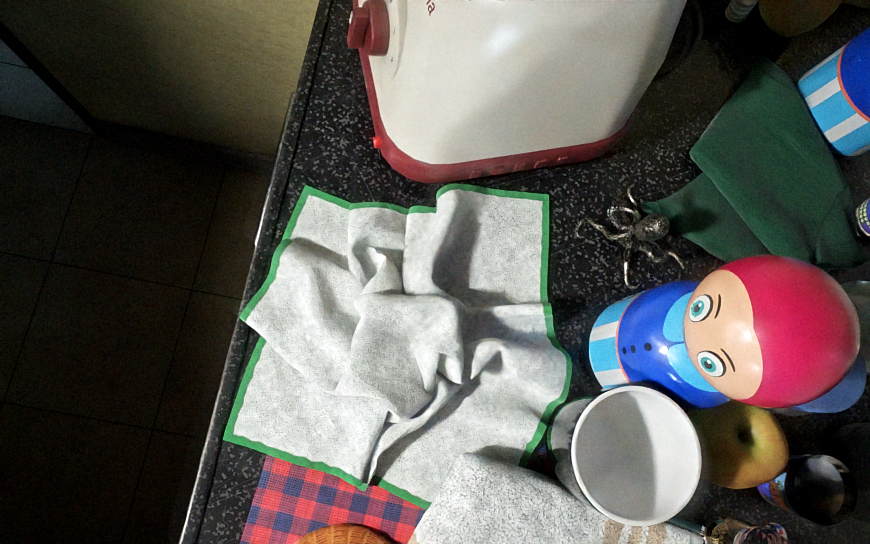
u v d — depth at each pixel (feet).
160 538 3.795
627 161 1.675
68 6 2.703
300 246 1.483
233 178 4.313
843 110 1.578
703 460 1.352
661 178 1.675
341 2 1.682
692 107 1.731
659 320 1.234
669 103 1.726
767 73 1.704
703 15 1.799
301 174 1.569
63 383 3.919
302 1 2.358
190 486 3.874
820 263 1.575
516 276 1.566
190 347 4.047
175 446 3.913
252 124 3.582
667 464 1.285
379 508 1.415
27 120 4.246
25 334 3.958
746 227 1.635
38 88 4.297
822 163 1.629
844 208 1.641
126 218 4.176
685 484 1.197
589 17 1.088
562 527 1.334
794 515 1.523
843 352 0.935
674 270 1.624
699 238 1.597
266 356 1.460
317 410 1.434
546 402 1.505
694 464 1.193
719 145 1.650
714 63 1.769
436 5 1.175
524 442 1.456
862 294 1.410
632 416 1.387
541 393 1.486
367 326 1.355
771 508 1.521
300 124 1.589
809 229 1.619
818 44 1.821
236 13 2.517
